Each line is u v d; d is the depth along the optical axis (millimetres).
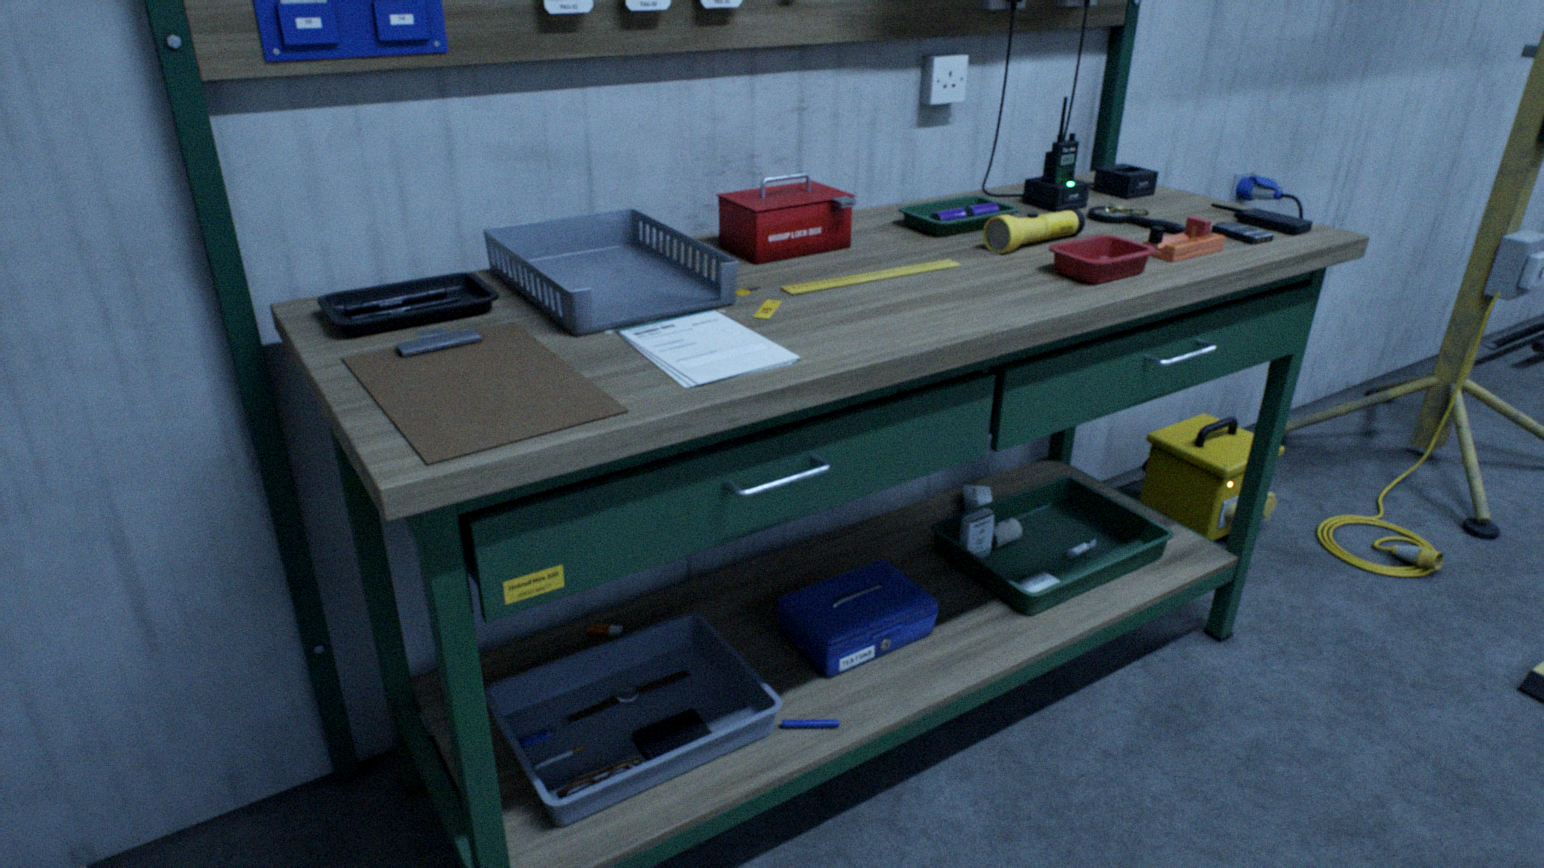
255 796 1787
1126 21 2164
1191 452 2510
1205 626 2264
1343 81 2748
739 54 1747
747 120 1804
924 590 1867
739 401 1182
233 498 1569
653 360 1269
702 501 1248
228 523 1580
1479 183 3397
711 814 1510
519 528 1120
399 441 1070
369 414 1127
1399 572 2450
